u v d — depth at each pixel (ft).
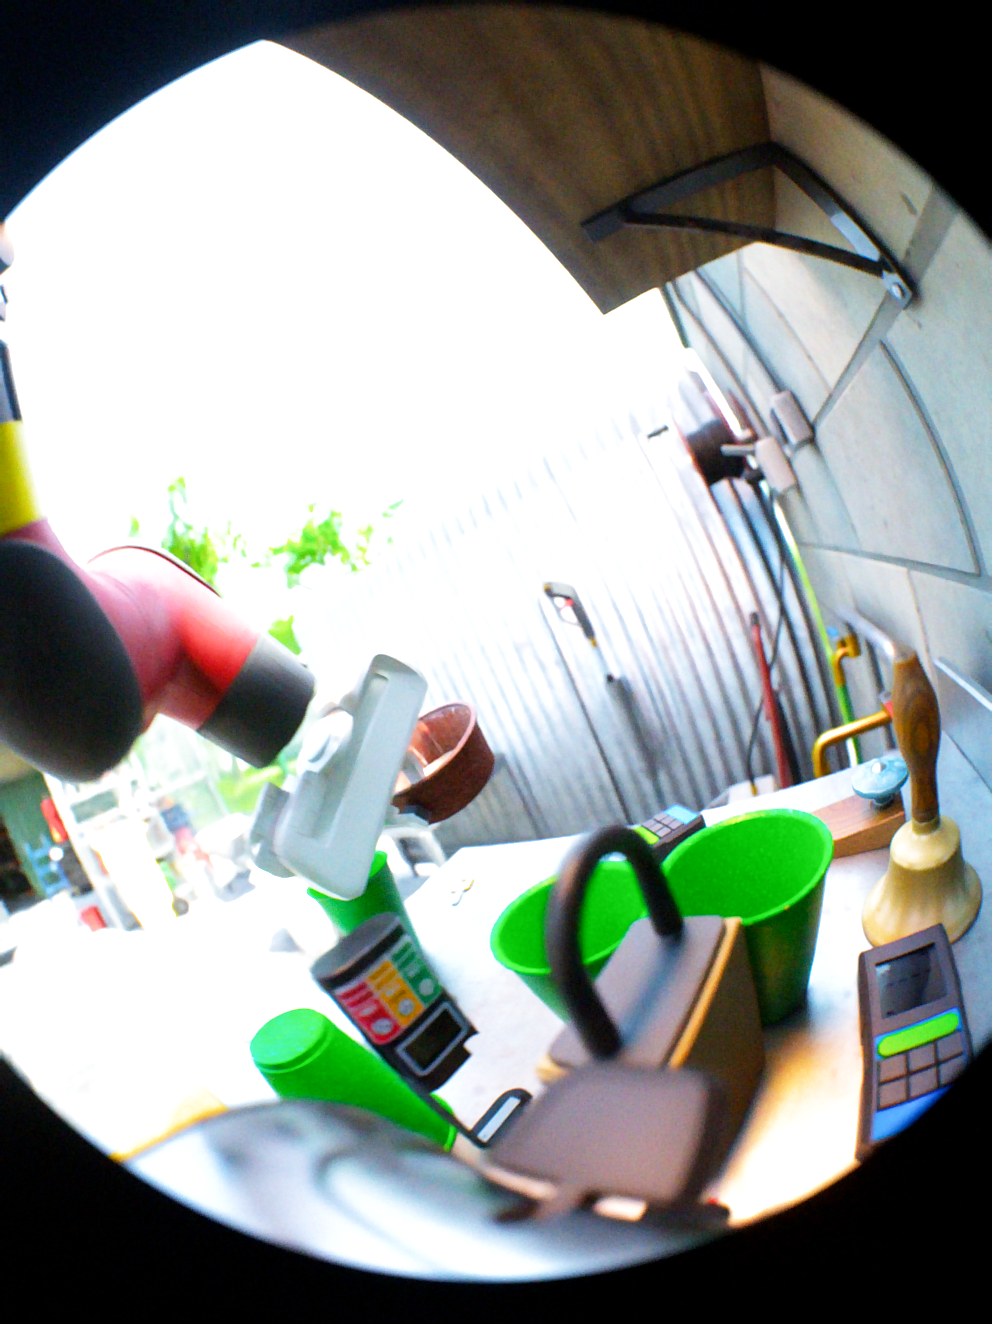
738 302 1.586
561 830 6.575
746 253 1.067
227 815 13.484
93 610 0.408
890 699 1.413
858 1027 0.357
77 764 0.399
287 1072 0.410
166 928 8.849
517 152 0.451
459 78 0.271
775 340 1.439
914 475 0.834
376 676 1.188
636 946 0.436
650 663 5.381
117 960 7.030
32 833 16.521
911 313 0.455
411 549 6.769
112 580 0.519
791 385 1.613
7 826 15.136
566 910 0.314
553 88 0.310
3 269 0.184
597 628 5.654
